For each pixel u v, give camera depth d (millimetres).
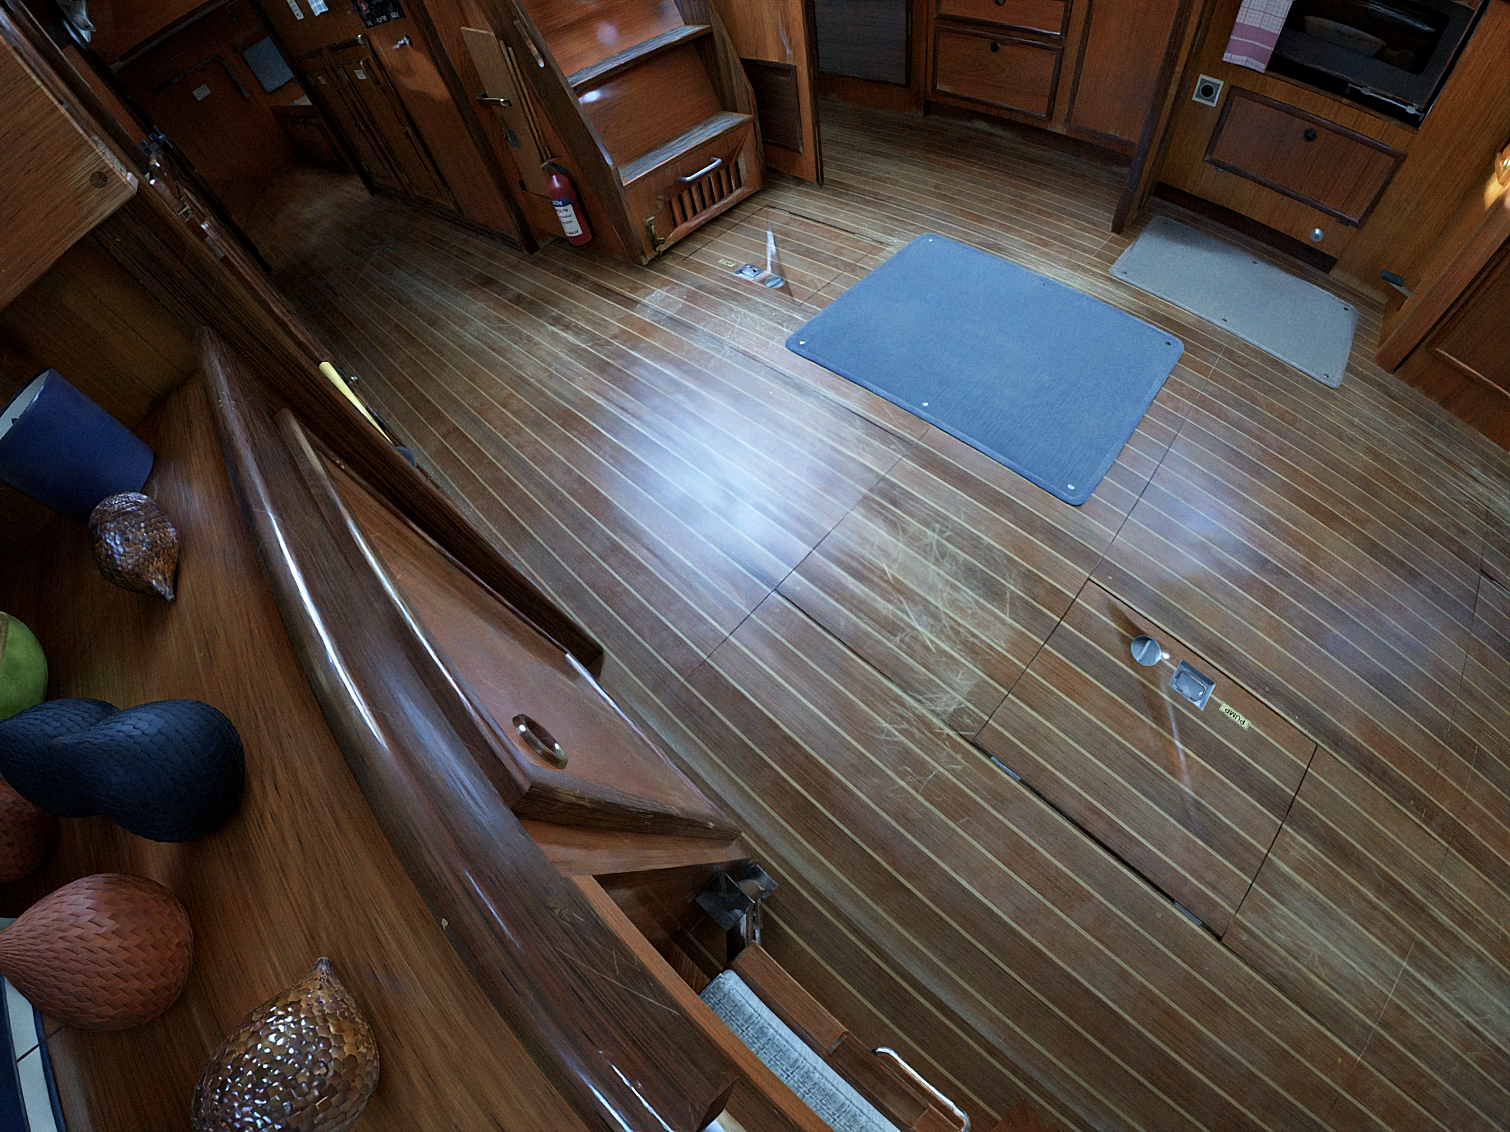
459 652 346
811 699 1005
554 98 1309
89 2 1672
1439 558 858
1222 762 812
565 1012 116
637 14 1362
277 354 409
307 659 174
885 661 1013
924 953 782
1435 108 771
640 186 1524
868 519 1154
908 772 917
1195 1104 585
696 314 1562
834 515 1172
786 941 826
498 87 1342
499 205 1777
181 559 255
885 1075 391
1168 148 1402
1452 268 823
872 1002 761
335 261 2375
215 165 3434
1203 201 1444
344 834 169
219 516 263
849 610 1071
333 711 162
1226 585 947
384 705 172
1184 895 734
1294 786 762
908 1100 378
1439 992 538
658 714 1040
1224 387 1157
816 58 2085
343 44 1524
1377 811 701
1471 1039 483
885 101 2072
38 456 232
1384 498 947
